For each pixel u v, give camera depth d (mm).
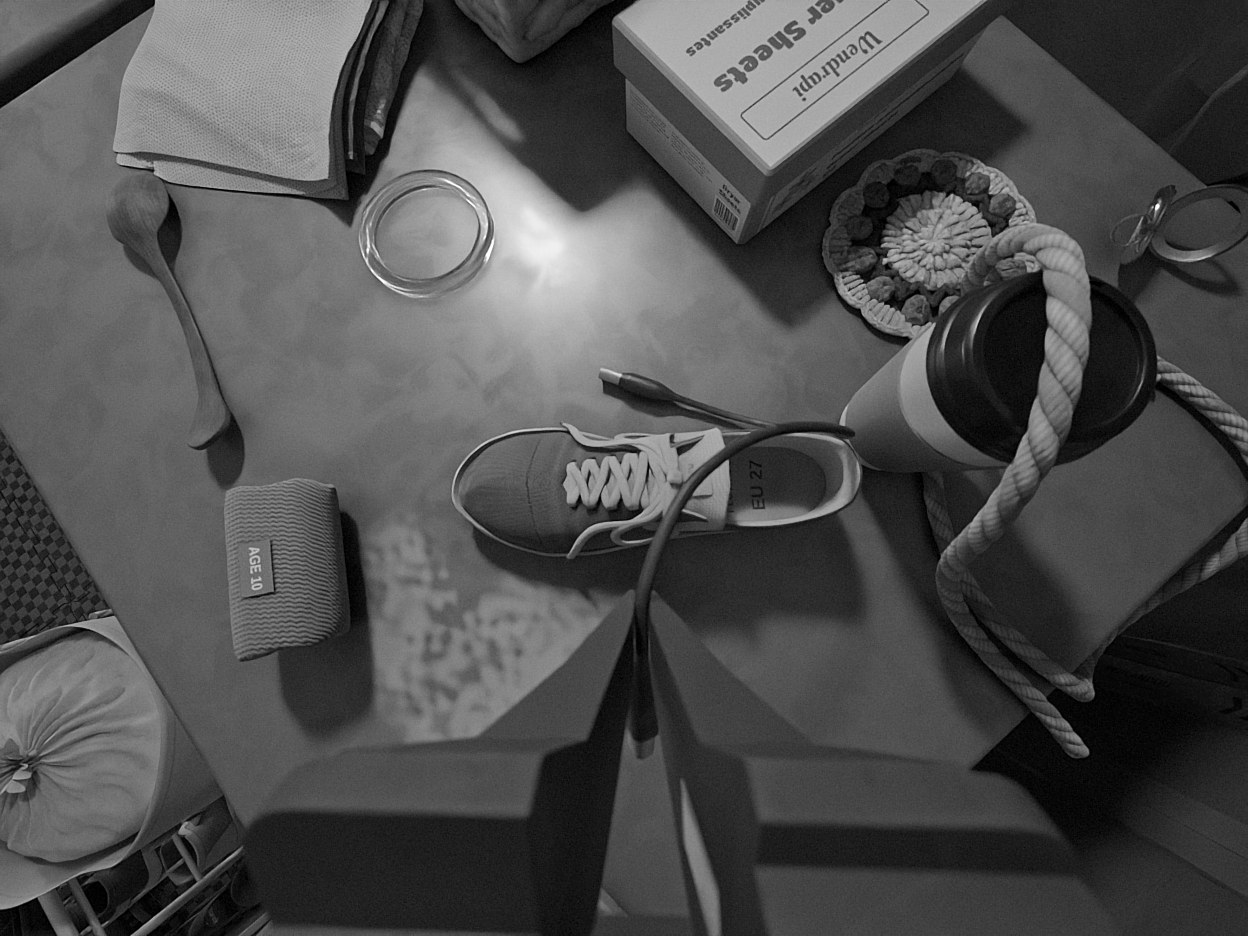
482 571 239
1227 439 237
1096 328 139
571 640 231
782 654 228
